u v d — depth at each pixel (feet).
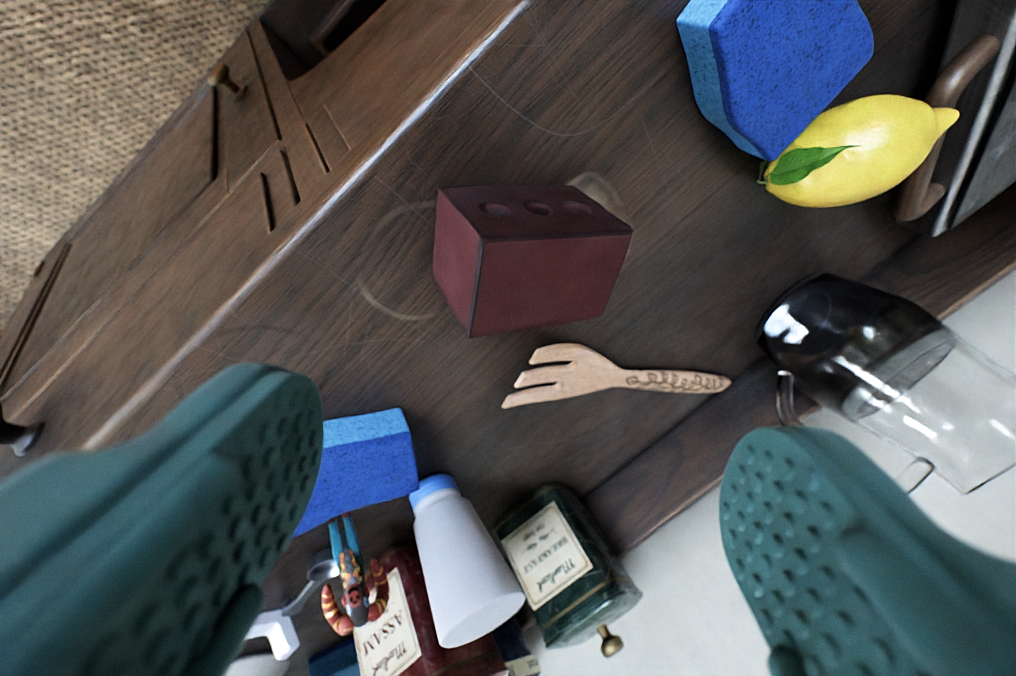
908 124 0.760
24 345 1.701
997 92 0.896
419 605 1.174
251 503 0.186
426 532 1.012
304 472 0.231
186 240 1.157
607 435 1.464
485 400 1.035
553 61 0.603
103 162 2.682
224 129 1.641
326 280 0.662
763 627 0.204
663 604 1.570
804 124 0.777
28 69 2.335
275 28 2.323
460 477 1.214
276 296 0.643
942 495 1.330
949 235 1.493
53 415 1.002
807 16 0.634
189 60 2.560
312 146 0.943
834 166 0.804
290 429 0.209
